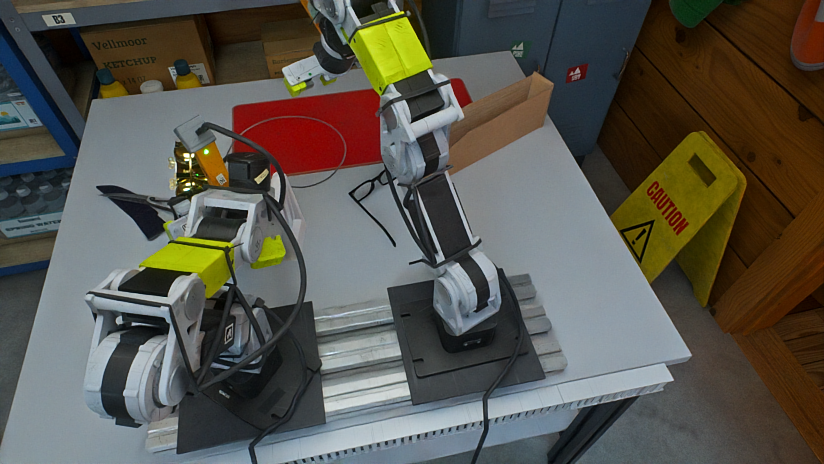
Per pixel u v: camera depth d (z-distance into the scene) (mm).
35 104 1315
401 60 604
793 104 1340
